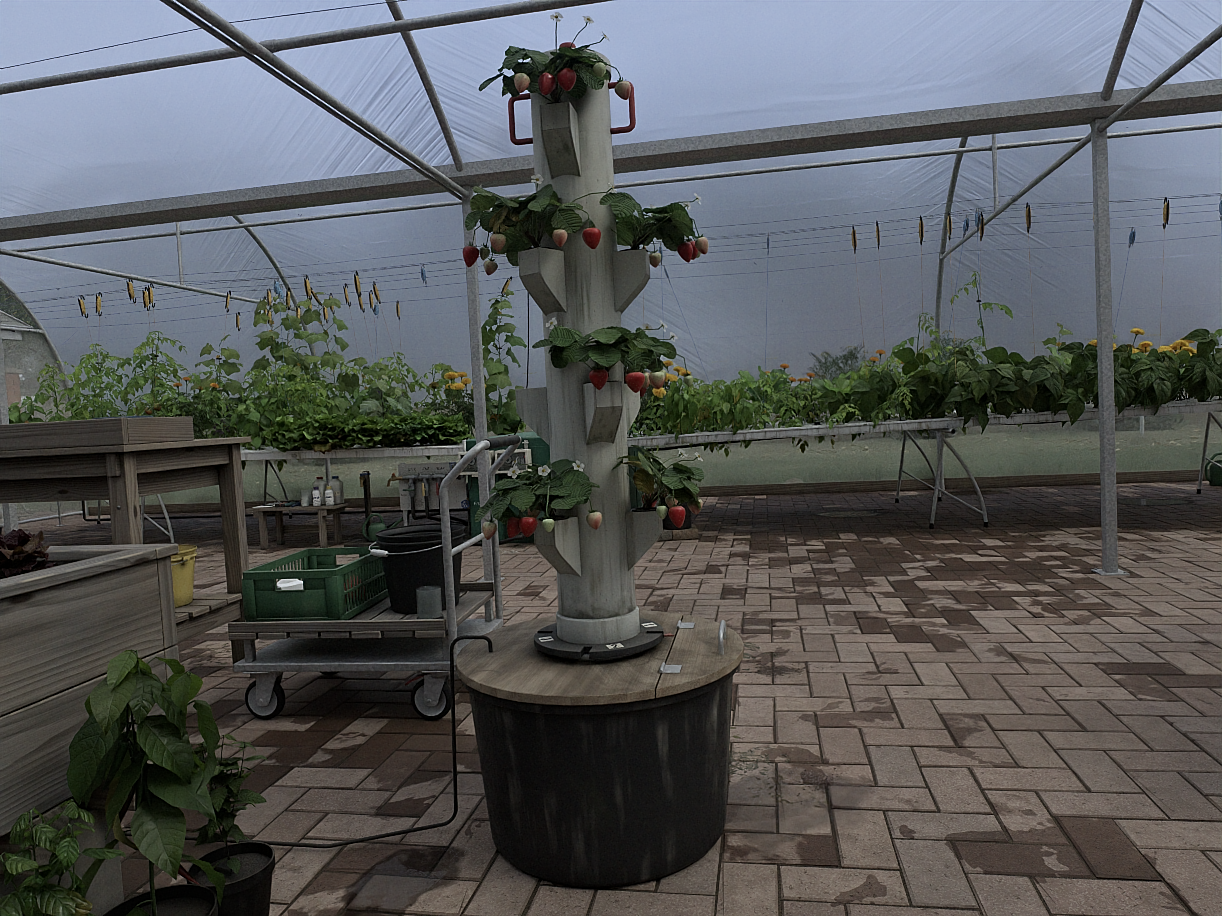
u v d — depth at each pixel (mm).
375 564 2637
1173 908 1317
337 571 2363
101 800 1402
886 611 3254
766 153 3876
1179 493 6203
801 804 1735
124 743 1166
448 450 5568
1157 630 2807
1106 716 2103
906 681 2444
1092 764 1840
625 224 1700
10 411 6465
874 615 3204
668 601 3622
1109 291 3624
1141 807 1640
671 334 1830
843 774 1862
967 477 7240
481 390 4195
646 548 1622
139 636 1418
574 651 1554
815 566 4206
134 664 1160
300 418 6818
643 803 1444
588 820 1439
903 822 1637
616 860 1449
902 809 1690
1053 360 5068
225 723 2386
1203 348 4652
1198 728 1997
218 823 1346
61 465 2438
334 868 1577
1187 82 3462
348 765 2053
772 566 4267
